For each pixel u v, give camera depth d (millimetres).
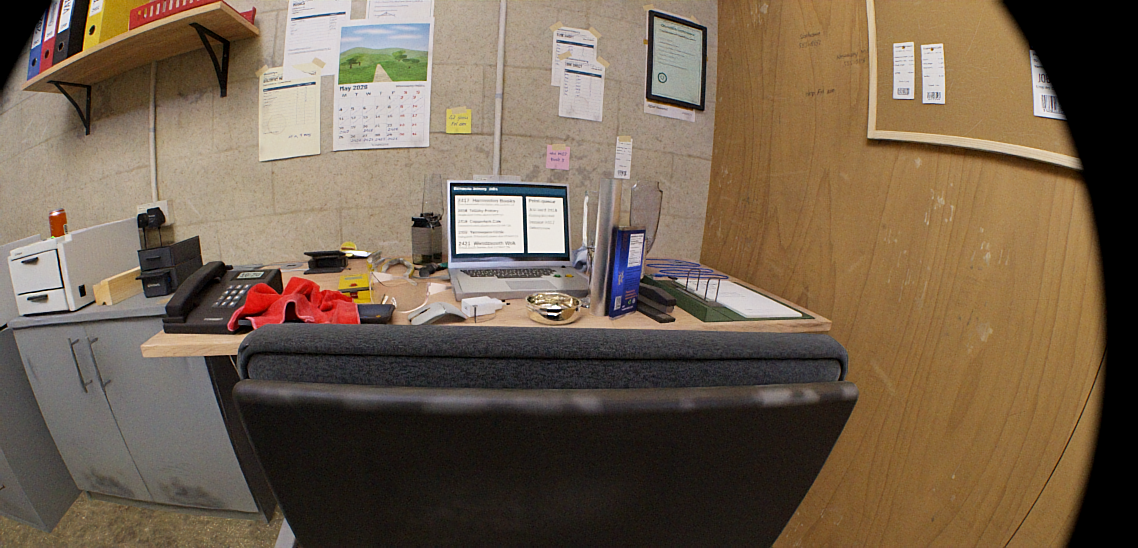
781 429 214
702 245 1425
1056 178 244
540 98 1126
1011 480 355
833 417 216
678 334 227
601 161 1241
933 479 542
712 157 1299
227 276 694
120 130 809
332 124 1026
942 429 536
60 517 716
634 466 216
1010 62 256
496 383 212
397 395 191
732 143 1179
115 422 777
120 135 816
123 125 807
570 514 232
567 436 202
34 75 434
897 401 660
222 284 669
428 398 191
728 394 204
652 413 199
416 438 197
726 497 239
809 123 841
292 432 192
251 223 1074
